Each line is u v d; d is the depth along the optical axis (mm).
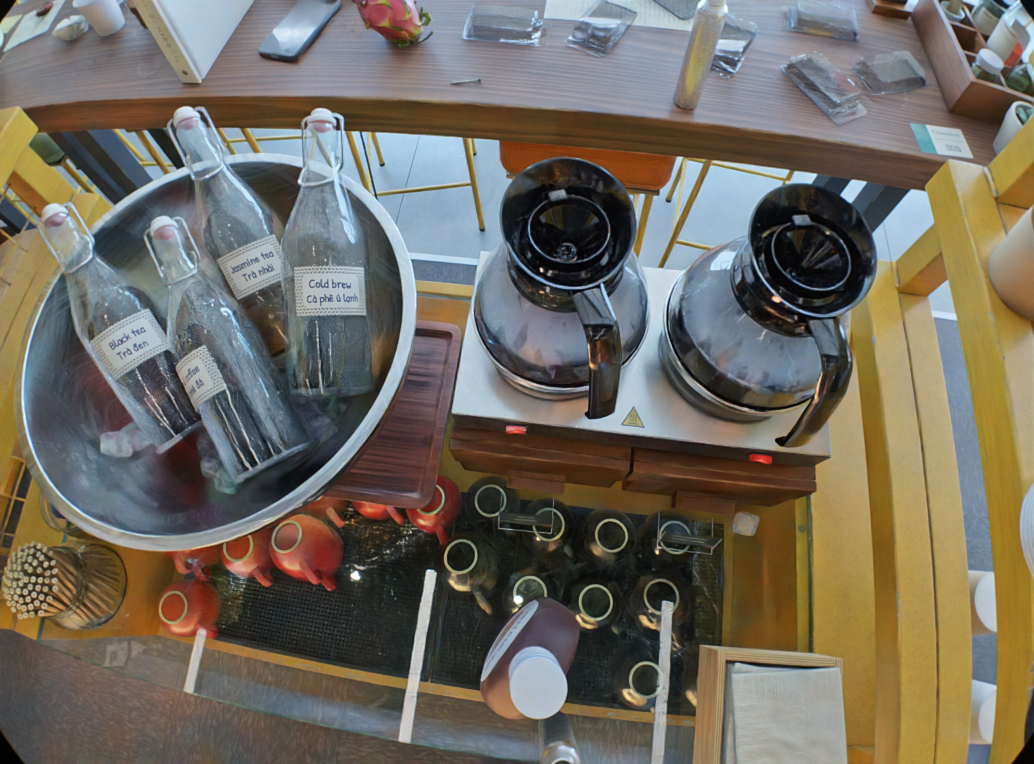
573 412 515
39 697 1331
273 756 1298
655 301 559
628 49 736
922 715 410
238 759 1293
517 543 883
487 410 518
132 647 1398
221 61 756
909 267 548
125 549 757
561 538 823
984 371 378
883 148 664
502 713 444
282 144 2080
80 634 666
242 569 819
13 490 1572
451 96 706
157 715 1331
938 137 672
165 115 767
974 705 442
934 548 463
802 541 626
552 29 756
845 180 1036
